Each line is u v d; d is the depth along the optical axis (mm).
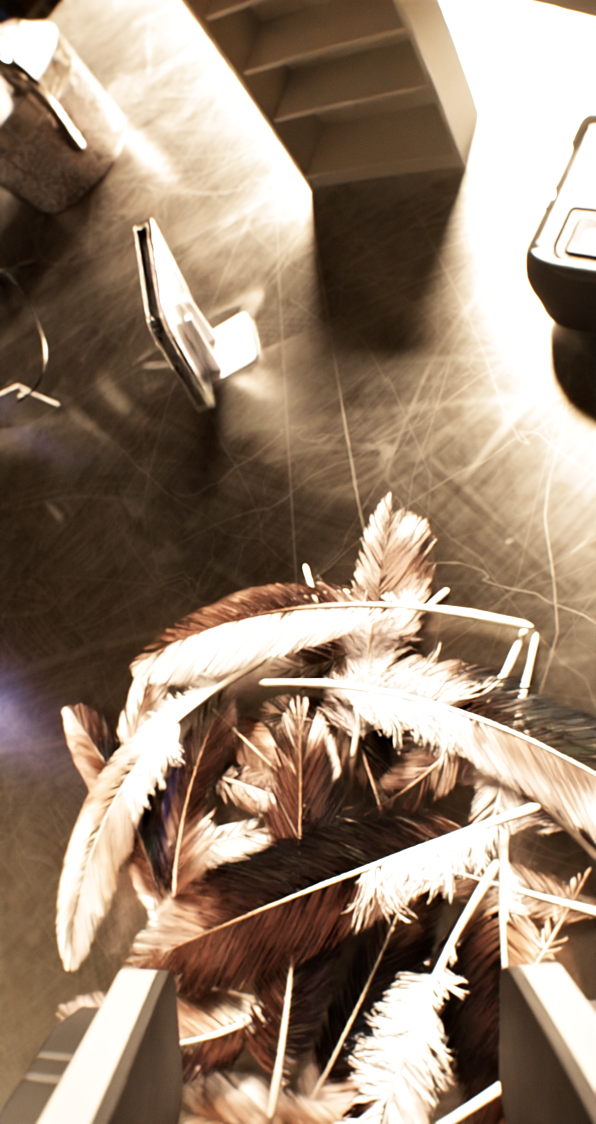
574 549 156
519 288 180
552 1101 55
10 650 276
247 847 188
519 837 148
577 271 140
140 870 201
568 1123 50
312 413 213
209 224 267
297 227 237
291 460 213
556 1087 54
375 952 158
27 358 324
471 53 208
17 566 287
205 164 279
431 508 181
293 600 198
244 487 222
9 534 296
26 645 270
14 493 302
